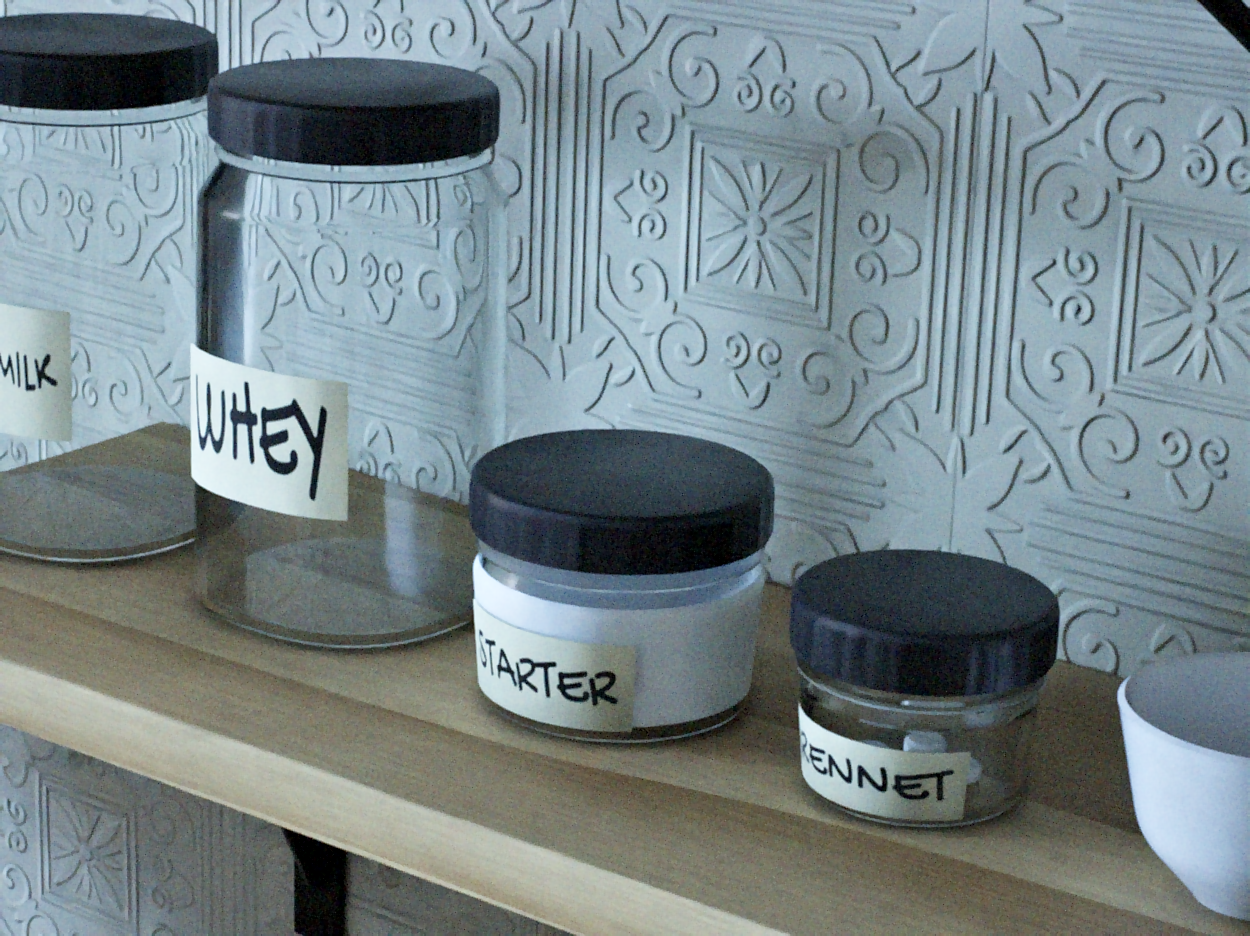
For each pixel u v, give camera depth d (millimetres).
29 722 918
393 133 892
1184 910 779
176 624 954
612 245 1023
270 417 917
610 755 864
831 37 952
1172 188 892
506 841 809
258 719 881
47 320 975
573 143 1023
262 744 863
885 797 817
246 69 942
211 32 1008
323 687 907
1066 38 902
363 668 923
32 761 1271
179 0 1120
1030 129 916
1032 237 924
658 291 1016
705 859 799
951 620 808
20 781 1279
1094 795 848
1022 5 908
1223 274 888
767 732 884
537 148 1033
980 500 957
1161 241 898
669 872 790
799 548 1004
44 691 911
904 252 953
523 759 859
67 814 1265
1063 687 927
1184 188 890
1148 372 910
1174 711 804
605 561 848
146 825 1236
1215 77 876
